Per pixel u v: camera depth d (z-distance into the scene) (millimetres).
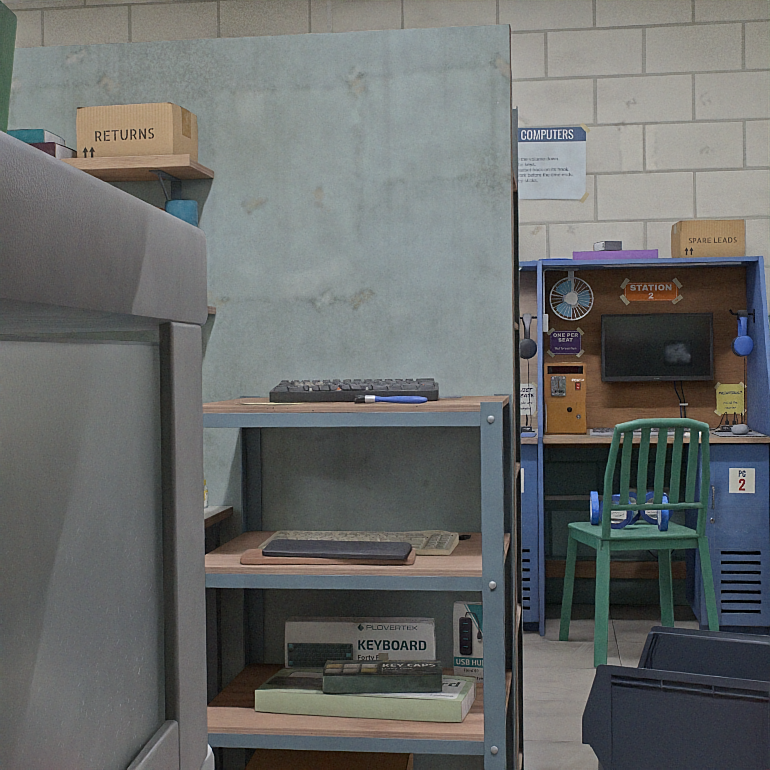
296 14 5362
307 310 2521
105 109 2412
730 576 4604
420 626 2373
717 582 4611
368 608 2518
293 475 2533
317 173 2512
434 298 2485
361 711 2145
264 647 2549
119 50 2562
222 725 2115
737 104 5119
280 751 2387
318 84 2507
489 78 2460
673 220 5167
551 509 5263
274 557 2117
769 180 5109
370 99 2493
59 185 137
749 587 4596
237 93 2530
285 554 2117
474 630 2367
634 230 5187
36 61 2587
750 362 5017
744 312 4881
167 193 2555
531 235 5247
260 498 2535
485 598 2040
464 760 2499
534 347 4956
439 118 2475
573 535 4515
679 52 5147
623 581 5228
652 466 5201
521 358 5237
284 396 2208
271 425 2087
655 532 4308
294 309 2525
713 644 3317
